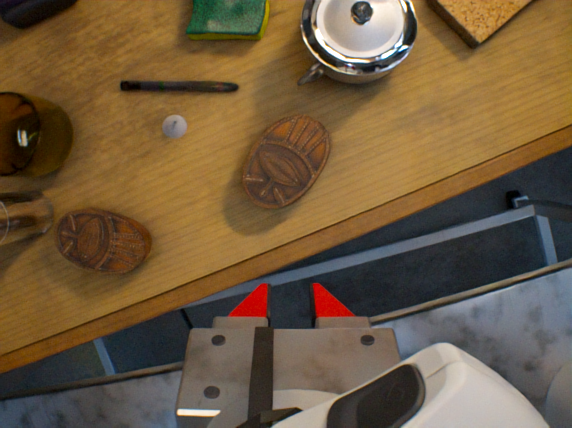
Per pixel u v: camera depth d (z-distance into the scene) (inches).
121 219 18.53
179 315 55.90
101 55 19.66
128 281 20.17
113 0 19.49
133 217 19.99
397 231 53.86
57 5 18.83
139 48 19.55
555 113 18.68
